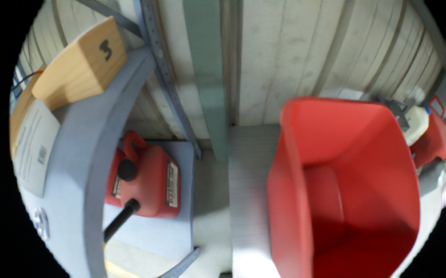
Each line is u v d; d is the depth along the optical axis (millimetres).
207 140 548
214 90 266
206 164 565
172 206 311
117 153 328
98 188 83
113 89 139
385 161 168
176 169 401
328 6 166
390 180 143
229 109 421
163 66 243
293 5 180
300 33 226
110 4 131
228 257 346
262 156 377
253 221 277
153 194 259
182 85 327
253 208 297
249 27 223
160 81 292
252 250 233
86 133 99
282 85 340
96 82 119
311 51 259
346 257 130
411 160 99
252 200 308
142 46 228
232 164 364
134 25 178
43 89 76
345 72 293
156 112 411
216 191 501
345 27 197
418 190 62
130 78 151
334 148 272
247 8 192
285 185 157
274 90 353
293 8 185
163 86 305
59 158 74
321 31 215
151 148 331
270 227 254
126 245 311
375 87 322
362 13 151
